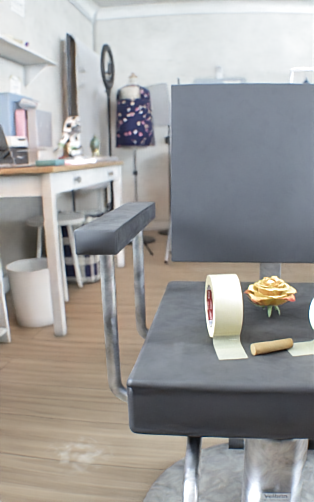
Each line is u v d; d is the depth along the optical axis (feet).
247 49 13.105
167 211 14.658
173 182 3.138
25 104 7.719
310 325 2.343
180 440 3.848
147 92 11.715
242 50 13.129
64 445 3.762
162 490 3.129
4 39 6.522
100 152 13.047
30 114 7.525
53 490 3.185
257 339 2.186
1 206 8.069
